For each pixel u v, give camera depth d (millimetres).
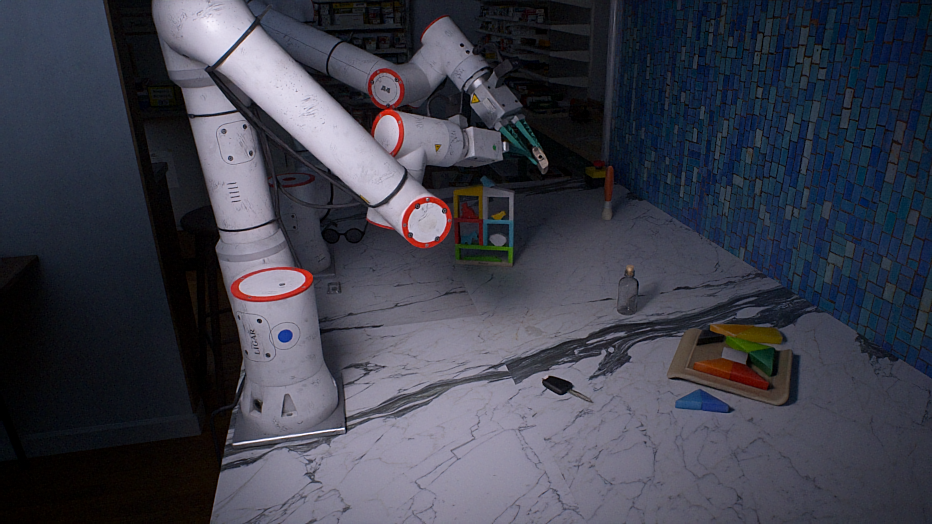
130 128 1927
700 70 1635
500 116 1267
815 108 1257
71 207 1981
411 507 816
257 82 797
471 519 795
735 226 1558
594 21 3820
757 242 1480
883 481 837
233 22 763
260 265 994
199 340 2659
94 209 1998
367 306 1352
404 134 995
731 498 817
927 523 768
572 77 3945
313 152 877
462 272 1509
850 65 1159
